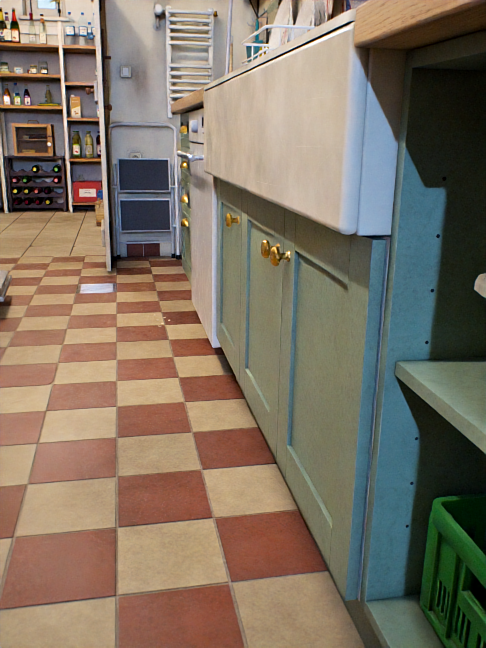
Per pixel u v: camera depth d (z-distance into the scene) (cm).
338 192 71.2
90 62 617.8
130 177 380.3
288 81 89.7
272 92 99.1
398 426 77.7
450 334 75.3
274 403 123.7
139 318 271.0
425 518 82.6
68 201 651.7
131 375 207.2
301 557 119.2
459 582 73.0
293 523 129.6
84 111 629.7
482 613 68.0
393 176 70.2
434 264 72.2
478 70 66.6
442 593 77.2
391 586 84.9
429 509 82.3
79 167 644.1
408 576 84.9
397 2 54.6
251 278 144.8
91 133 636.8
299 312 106.4
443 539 76.4
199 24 374.0
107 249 350.3
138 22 367.5
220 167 152.4
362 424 79.1
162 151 391.0
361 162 69.3
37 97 617.9
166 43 366.6
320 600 108.2
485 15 46.8
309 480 103.8
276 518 131.2
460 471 81.5
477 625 69.5
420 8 50.5
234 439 164.8
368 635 96.4
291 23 154.2
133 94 378.3
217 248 188.8
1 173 599.5
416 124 67.1
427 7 49.4
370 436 80.5
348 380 81.9
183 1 368.7
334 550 90.5
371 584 84.1
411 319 73.7
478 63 60.3
